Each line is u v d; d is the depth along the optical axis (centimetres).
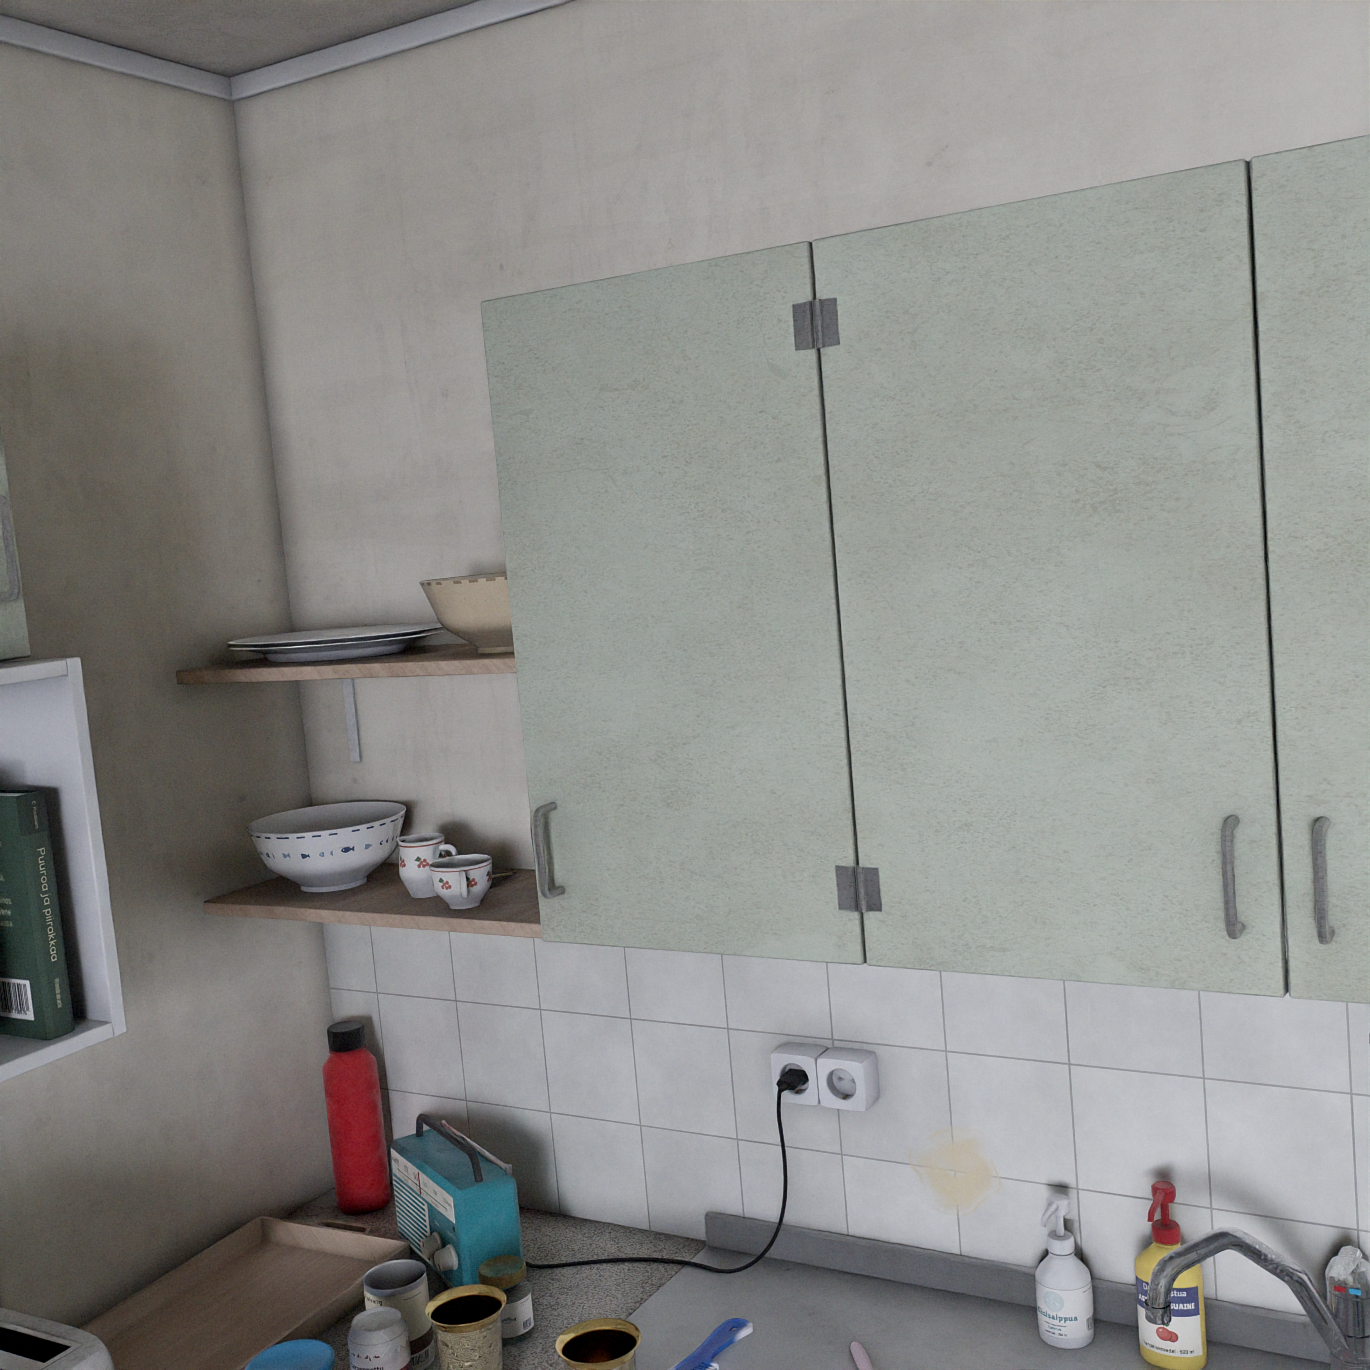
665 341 158.7
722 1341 182.6
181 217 216.9
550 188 200.6
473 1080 226.3
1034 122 168.7
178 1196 212.5
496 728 216.5
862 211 179.8
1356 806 131.4
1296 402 129.6
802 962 196.2
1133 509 137.4
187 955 214.7
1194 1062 172.9
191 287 218.1
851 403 149.4
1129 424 136.6
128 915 206.3
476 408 211.0
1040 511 141.6
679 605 162.0
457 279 209.8
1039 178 169.2
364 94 213.5
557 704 171.5
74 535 200.3
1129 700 139.8
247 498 226.2
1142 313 134.8
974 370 142.9
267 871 227.9
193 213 218.7
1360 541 128.5
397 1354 170.8
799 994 197.0
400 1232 214.5
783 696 157.3
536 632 171.6
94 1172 200.9
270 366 228.7
